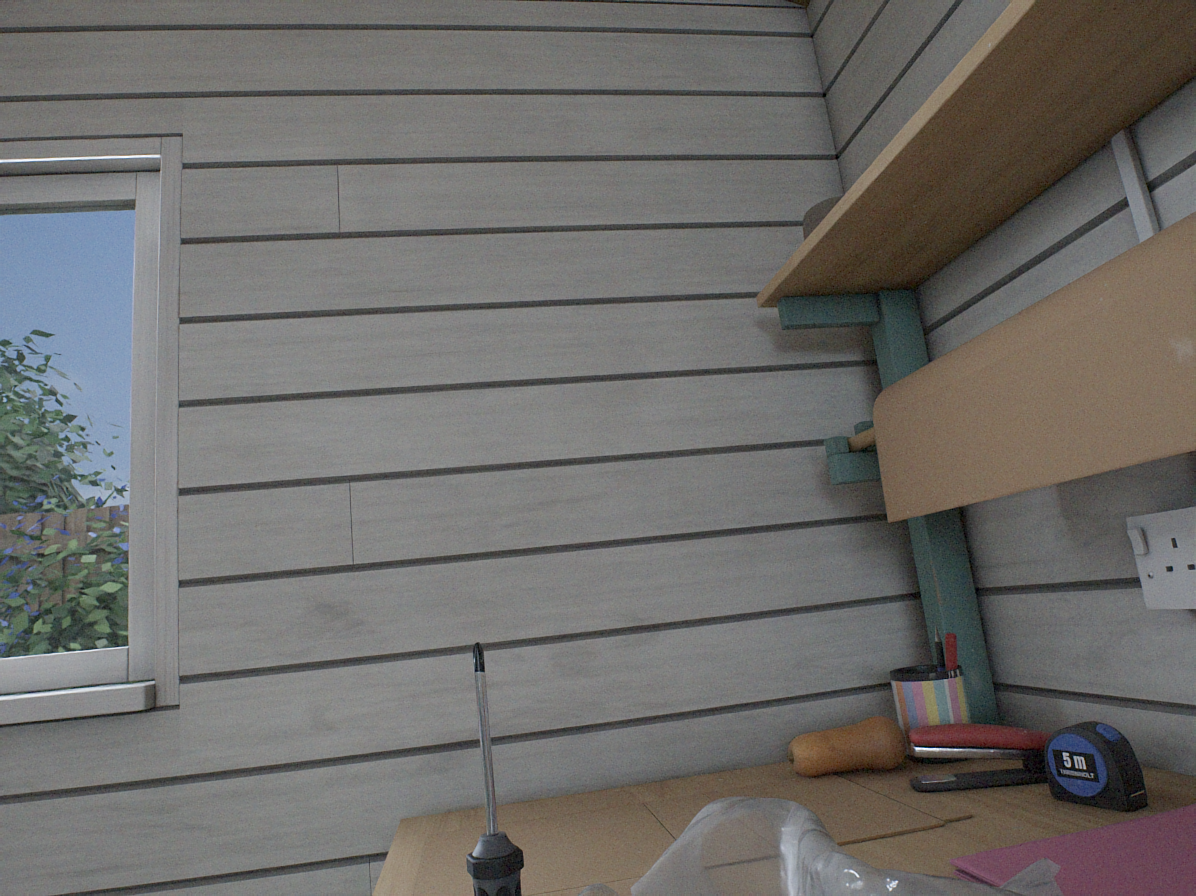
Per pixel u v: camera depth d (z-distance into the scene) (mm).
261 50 1141
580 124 1194
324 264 1083
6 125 1057
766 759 1025
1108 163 731
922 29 1000
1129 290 522
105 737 913
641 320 1136
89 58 1097
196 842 903
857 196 784
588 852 672
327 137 1126
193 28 1137
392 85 1160
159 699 931
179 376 1019
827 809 718
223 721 937
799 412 1142
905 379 827
